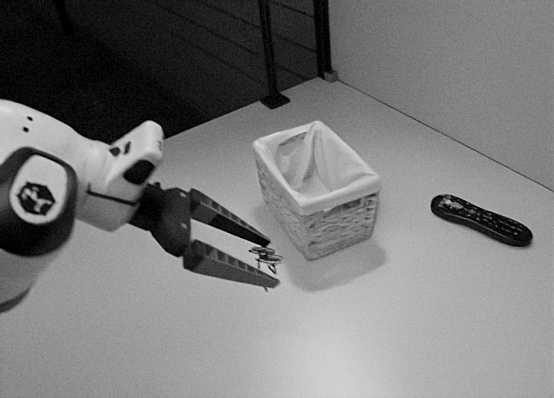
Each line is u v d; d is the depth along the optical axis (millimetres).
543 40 990
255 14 1955
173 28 2600
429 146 1277
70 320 960
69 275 1050
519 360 816
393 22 1294
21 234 473
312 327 902
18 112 539
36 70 3720
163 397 824
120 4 3095
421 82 1301
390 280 967
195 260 618
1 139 516
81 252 1099
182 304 967
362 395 797
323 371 835
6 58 3954
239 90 2310
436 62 1234
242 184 1228
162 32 2751
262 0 1324
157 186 675
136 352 894
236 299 965
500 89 1117
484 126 1195
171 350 891
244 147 1345
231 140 1376
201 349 888
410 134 1323
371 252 1025
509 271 956
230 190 1214
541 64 1014
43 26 4422
